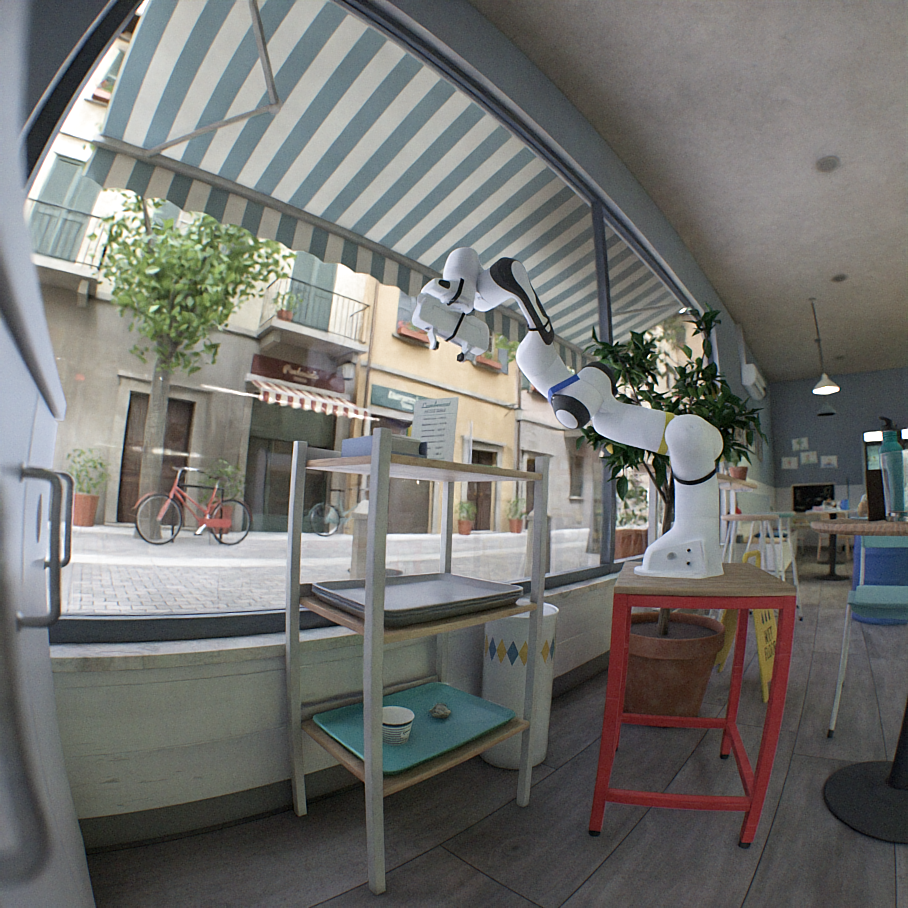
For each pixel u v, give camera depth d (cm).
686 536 97.8
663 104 217.2
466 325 106.7
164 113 167.9
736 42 160.9
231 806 73.9
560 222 311.3
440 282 102.4
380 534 69.5
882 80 147.9
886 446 90.5
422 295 102.0
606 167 250.1
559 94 217.0
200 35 138.1
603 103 224.8
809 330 507.8
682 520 100.2
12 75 6.5
